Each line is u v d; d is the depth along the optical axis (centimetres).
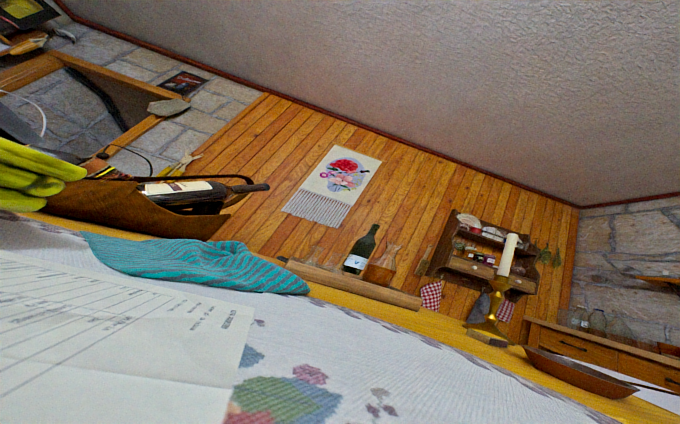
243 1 110.7
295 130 163.7
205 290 18.5
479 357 24.3
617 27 80.3
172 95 151.7
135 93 160.8
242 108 162.8
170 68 161.2
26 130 15.5
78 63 144.8
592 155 140.3
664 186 147.8
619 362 100.6
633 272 142.0
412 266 147.6
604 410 19.0
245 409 7.3
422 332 28.3
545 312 157.8
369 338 18.9
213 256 30.9
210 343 10.6
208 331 11.7
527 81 108.0
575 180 168.2
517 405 14.3
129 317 10.7
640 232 154.7
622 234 162.8
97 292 12.3
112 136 204.1
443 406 11.3
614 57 89.0
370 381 11.6
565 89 106.4
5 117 14.6
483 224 170.3
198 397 7.2
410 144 180.5
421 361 17.1
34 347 7.2
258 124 158.4
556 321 157.9
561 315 159.7
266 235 133.8
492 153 166.1
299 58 134.1
